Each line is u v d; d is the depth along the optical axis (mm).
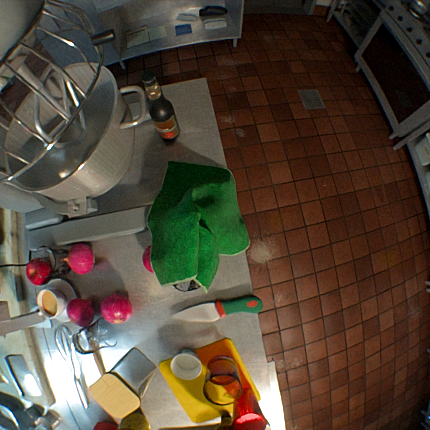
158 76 1695
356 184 1505
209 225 436
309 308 1346
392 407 1122
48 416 406
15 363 431
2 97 1754
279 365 1271
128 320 508
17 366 429
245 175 1519
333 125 1599
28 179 342
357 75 1718
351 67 1738
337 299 1352
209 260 432
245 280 528
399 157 1554
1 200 356
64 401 446
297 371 1258
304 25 1852
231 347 492
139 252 541
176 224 421
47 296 460
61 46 1219
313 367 1259
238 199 1487
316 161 1538
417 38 870
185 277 400
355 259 1404
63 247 543
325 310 1340
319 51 1768
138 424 396
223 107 1624
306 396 1212
